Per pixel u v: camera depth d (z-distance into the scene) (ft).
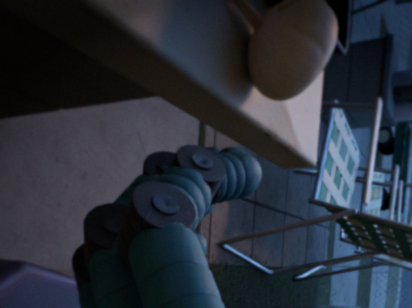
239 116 0.906
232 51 0.834
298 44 0.766
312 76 0.813
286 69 0.791
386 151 15.057
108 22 0.571
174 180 0.324
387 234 5.909
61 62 1.052
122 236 0.313
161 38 0.653
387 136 13.933
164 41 0.659
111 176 4.283
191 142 5.402
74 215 3.934
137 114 4.517
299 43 0.765
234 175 0.367
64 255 3.881
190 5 0.706
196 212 0.326
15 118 3.349
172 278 0.272
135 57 0.664
